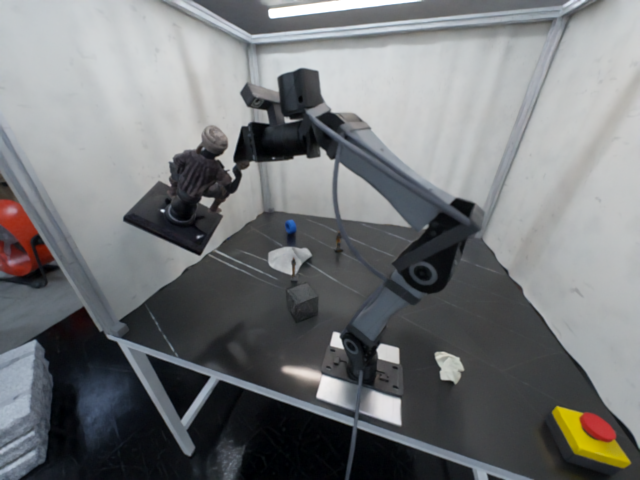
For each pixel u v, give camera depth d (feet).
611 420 1.556
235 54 3.414
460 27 2.878
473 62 3.013
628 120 1.769
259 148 1.451
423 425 1.527
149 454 3.468
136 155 2.237
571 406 1.630
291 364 1.897
